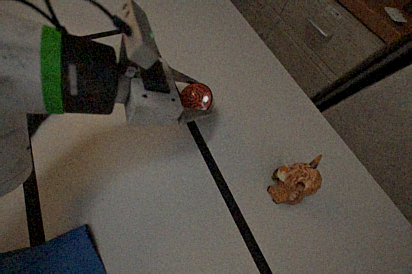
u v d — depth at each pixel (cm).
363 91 45.6
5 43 13.3
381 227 35.8
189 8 55.9
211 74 45.9
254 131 40.7
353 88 100.4
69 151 32.9
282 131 41.8
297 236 32.7
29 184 29.8
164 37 48.9
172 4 55.4
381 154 48.0
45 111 17.5
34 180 30.1
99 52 18.3
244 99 44.1
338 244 33.2
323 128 44.0
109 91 19.0
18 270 23.7
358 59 50.8
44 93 15.7
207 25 53.7
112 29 47.2
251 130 40.7
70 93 17.0
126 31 16.0
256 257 30.3
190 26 52.4
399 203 49.2
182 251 29.1
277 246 31.5
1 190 18.4
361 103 47.2
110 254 27.5
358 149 53.2
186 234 30.2
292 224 33.4
